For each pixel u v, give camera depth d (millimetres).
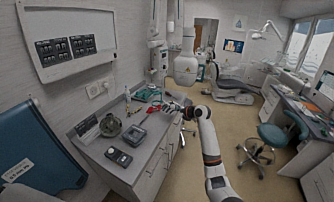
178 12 599
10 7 178
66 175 407
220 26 2987
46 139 322
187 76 660
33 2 210
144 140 542
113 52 608
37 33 260
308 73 1607
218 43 3251
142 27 863
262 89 3028
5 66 215
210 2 2756
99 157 438
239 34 2876
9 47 213
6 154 194
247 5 2411
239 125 1902
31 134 271
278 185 954
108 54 579
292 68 2117
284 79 2185
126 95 781
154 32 685
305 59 1705
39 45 276
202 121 439
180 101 867
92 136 504
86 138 478
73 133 511
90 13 416
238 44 2336
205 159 406
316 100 1207
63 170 393
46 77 322
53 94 397
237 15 2636
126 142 524
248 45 2909
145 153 480
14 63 239
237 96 2510
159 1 594
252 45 2859
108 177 528
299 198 770
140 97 893
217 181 354
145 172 522
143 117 692
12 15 191
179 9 589
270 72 2015
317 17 1286
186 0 2966
